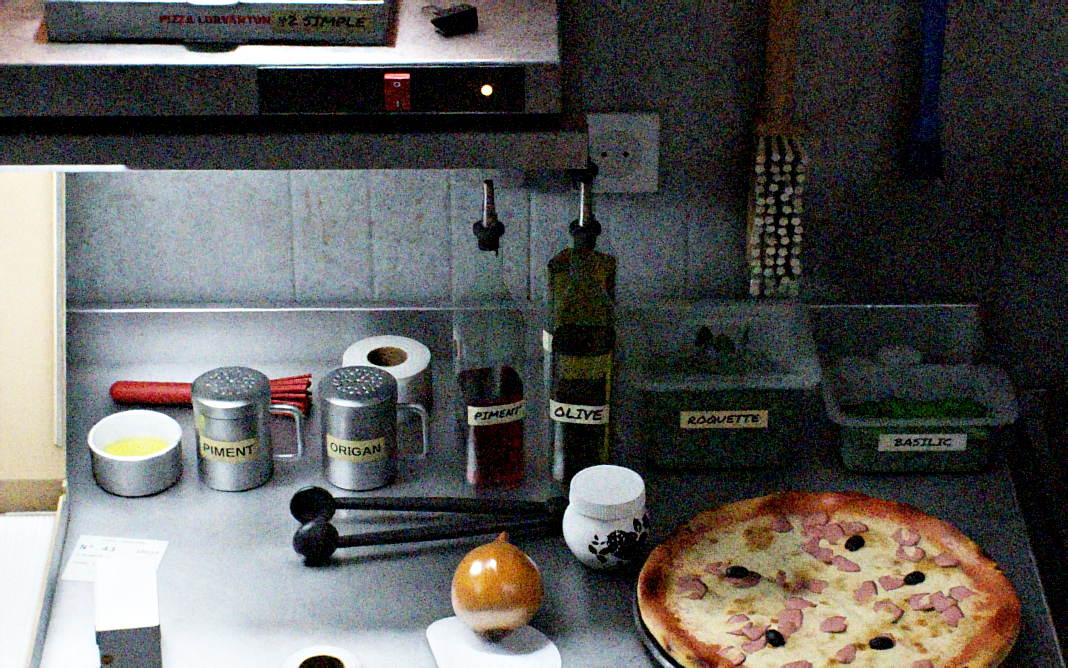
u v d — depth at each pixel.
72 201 2.742
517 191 2.744
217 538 2.542
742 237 2.773
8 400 2.560
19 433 2.558
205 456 2.597
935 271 2.795
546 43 2.271
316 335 2.795
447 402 2.744
